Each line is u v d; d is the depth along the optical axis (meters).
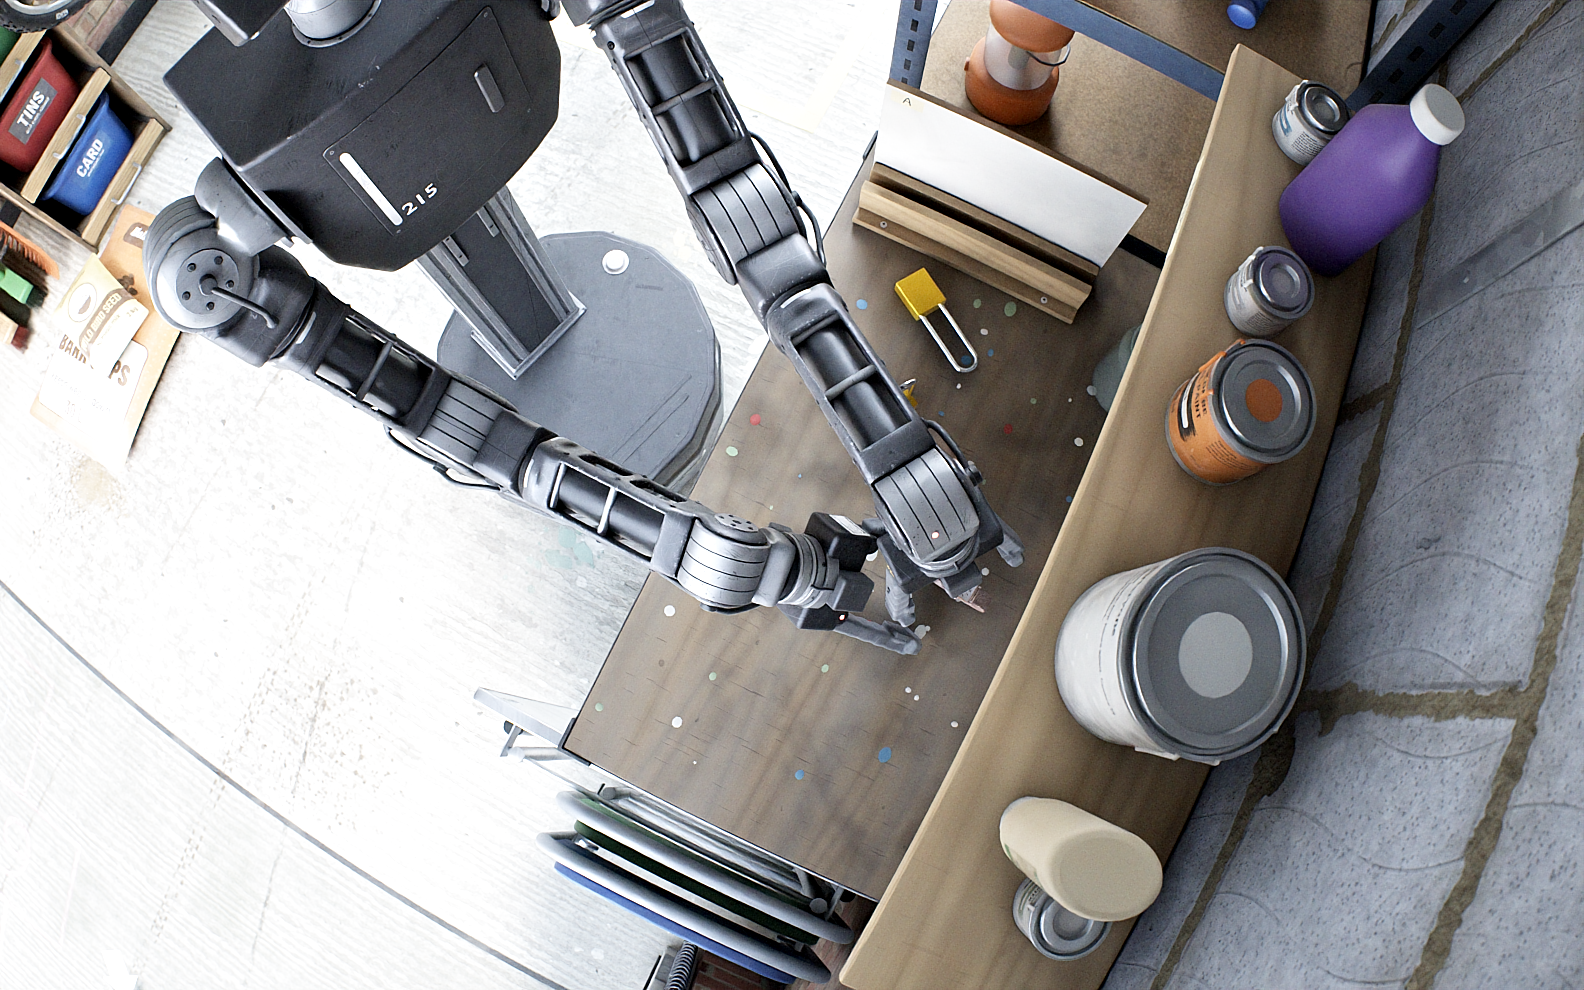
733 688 1.044
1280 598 0.467
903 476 0.748
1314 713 0.481
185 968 1.816
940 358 1.104
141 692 1.939
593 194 2.121
